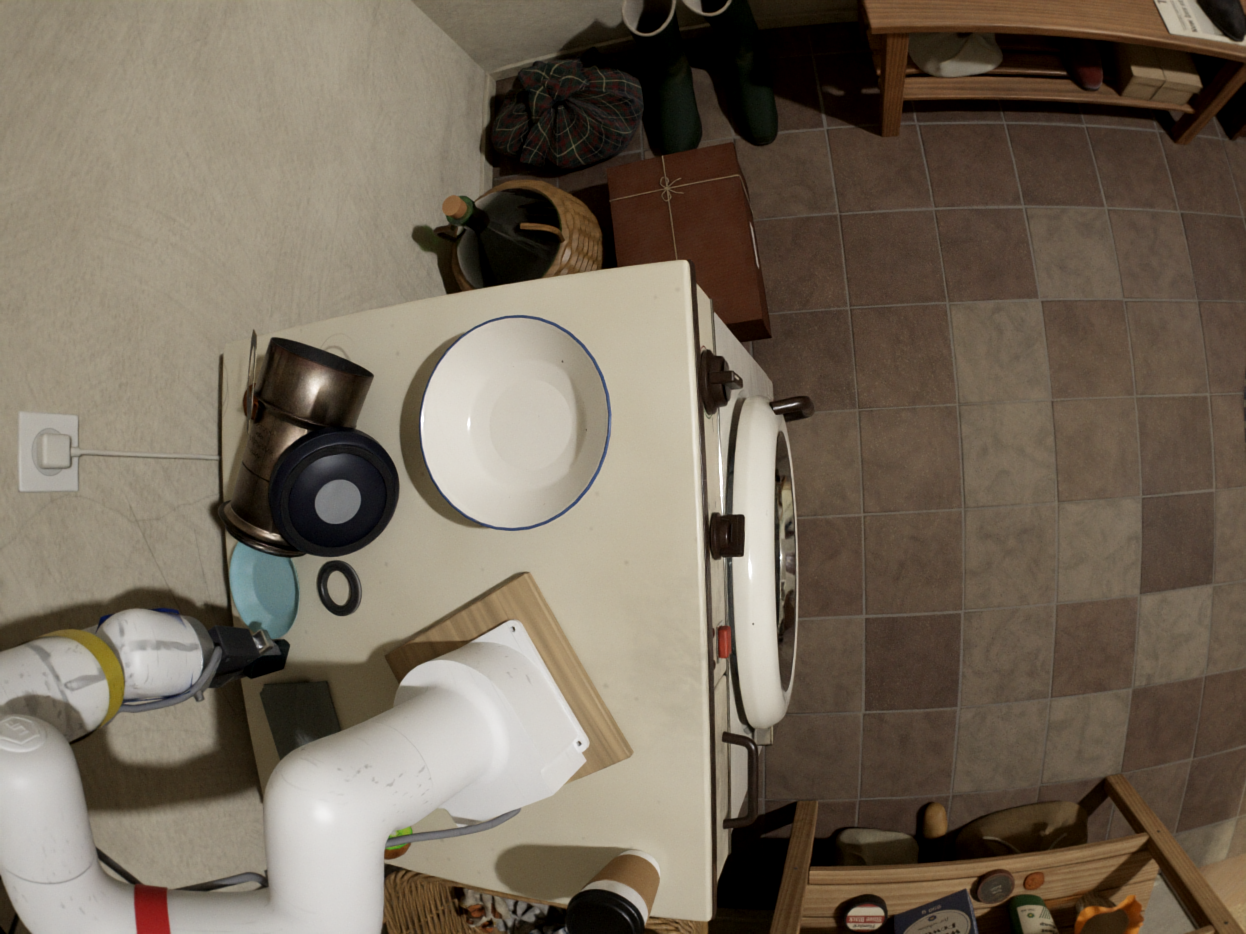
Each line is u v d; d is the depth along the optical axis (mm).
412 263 1274
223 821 714
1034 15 821
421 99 1279
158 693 466
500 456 604
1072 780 1182
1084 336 1206
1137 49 928
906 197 1312
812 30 1365
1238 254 1080
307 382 558
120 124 598
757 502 752
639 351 577
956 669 1272
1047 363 1232
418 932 938
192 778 682
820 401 1361
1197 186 1108
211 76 734
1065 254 1216
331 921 329
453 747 455
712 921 1345
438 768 430
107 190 598
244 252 846
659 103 1382
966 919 877
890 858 1210
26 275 500
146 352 685
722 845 642
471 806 520
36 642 348
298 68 911
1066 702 1198
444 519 626
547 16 1335
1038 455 1234
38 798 228
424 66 1280
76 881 241
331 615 664
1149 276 1157
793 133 1379
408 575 637
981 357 1271
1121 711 1157
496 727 510
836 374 1353
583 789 585
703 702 557
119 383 644
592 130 1369
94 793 529
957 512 1280
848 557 1341
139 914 277
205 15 694
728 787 682
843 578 1343
